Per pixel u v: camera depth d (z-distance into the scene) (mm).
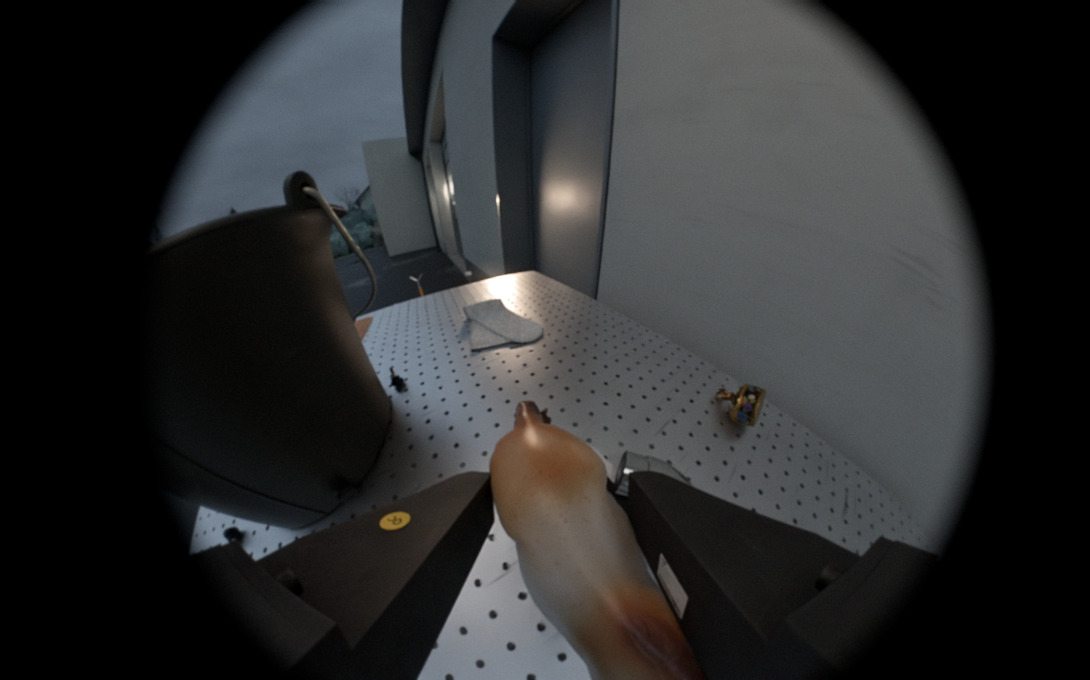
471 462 177
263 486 53
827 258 187
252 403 51
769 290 287
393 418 205
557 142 828
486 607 85
